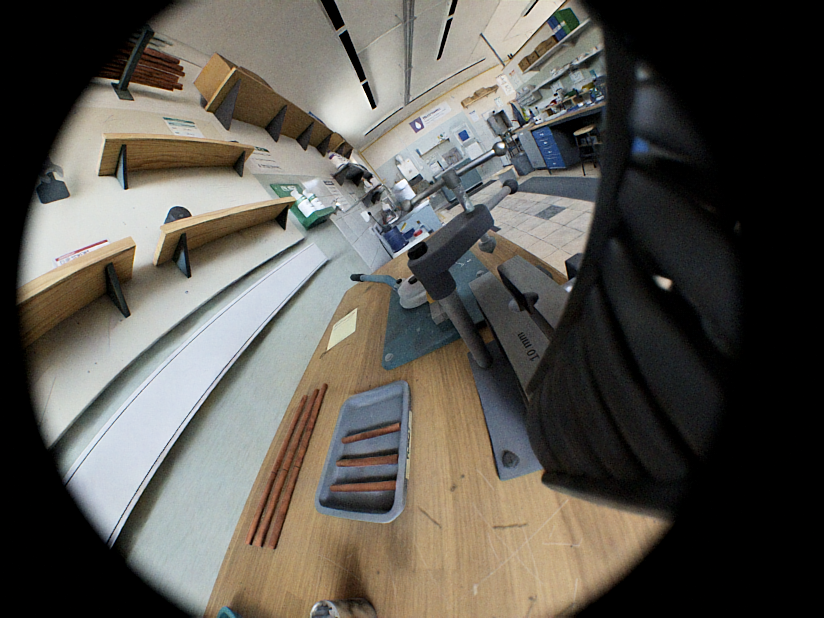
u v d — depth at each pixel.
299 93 1.746
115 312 0.205
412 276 0.422
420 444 0.198
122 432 0.147
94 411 0.136
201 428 0.276
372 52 1.667
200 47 0.578
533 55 1.460
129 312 0.225
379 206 3.000
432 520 0.127
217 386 0.344
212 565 0.141
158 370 0.237
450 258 0.151
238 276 0.485
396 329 0.397
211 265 0.424
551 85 1.767
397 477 0.163
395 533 0.131
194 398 0.269
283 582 0.115
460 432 0.182
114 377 0.174
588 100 1.322
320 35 1.085
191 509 0.181
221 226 0.429
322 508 0.170
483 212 0.153
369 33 1.320
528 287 0.130
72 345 0.128
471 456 0.156
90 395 0.131
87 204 0.177
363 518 0.142
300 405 0.401
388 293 0.605
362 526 0.150
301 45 1.096
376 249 1.781
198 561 0.131
